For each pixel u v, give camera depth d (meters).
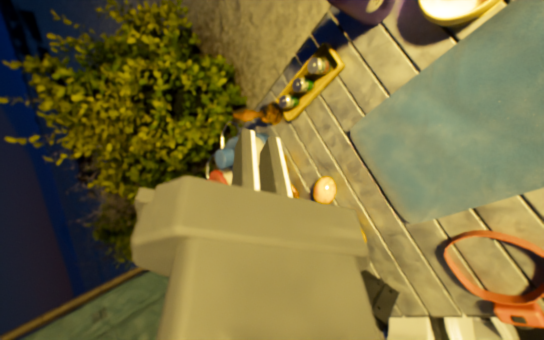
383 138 0.465
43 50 12.891
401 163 0.451
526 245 0.361
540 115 0.319
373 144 0.482
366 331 0.084
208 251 0.079
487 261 0.412
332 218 0.110
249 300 0.074
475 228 0.413
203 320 0.066
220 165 0.640
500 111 0.343
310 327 0.077
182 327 0.063
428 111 0.403
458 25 0.376
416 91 0.412
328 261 0.096
